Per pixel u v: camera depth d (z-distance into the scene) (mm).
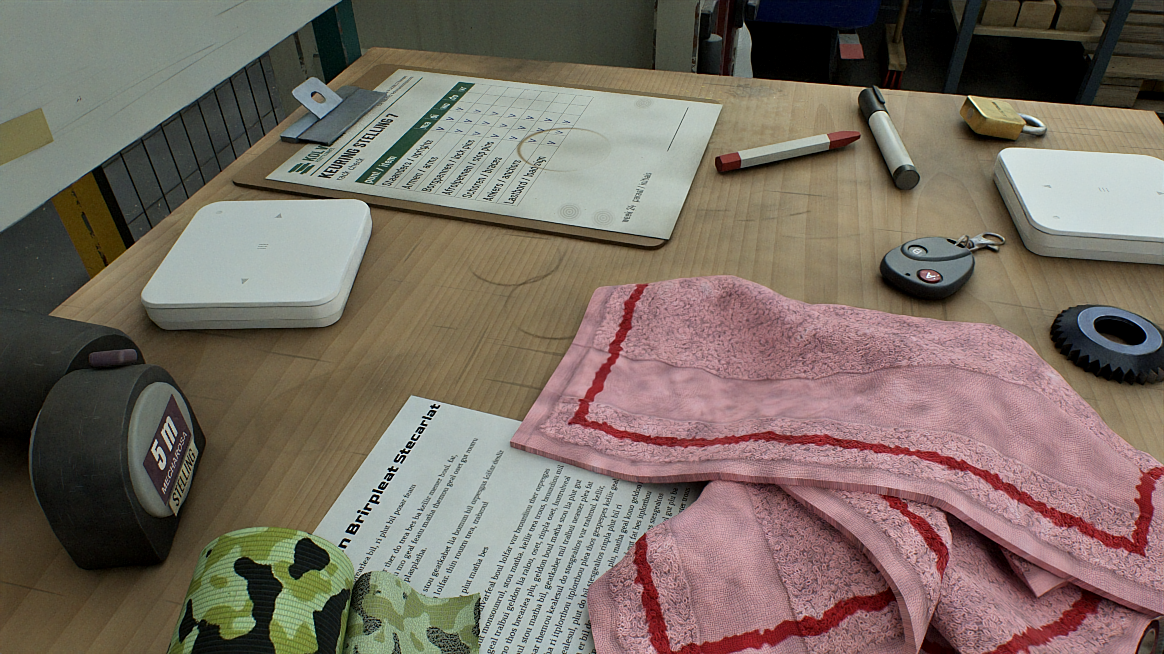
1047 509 322
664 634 301
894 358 368
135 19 490
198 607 263
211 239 490
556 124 646
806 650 295
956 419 335
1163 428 390
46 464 304
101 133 477
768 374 400
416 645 302
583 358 427
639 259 505
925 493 306
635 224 530
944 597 292
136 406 319
